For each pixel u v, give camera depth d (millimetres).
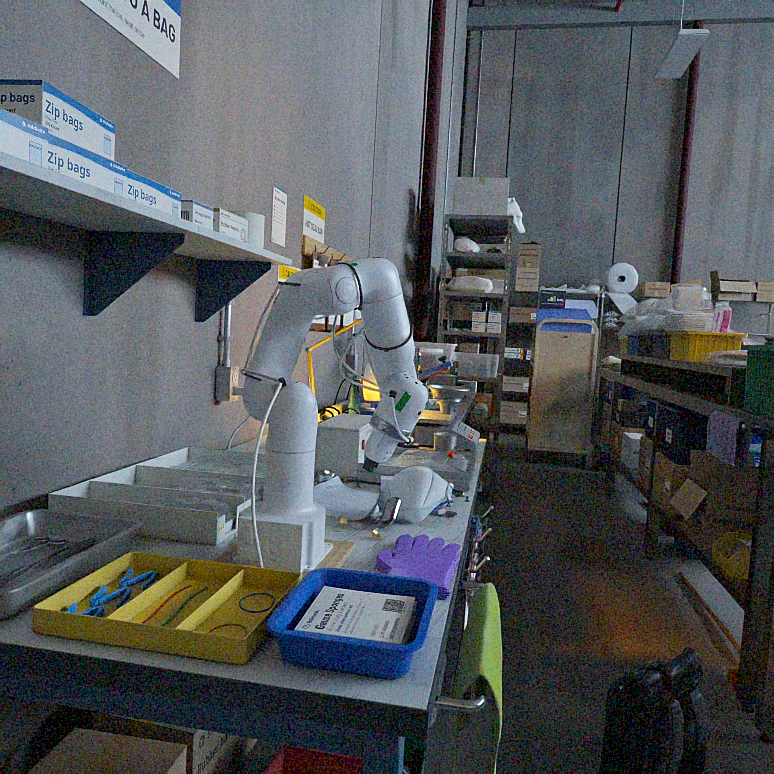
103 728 1250
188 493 1237
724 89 8443
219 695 697
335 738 706
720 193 8535
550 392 6724
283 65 2313
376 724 667
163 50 1539
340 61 3014
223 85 1865
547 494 5474
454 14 7380
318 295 1036
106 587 891
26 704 1237
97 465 1404
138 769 1099
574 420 6699
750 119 8411
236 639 720
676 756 1624
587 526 4579
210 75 1784
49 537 1083
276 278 2391
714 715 2290
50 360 1236
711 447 2563
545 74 8833
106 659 722
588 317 6642
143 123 1485
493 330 5176
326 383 3160
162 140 1568
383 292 1084
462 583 1142
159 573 961
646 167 8679
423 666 744
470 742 2060
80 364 1324
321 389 3081
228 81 1894
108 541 970
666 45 8534
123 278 1313
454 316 6194
